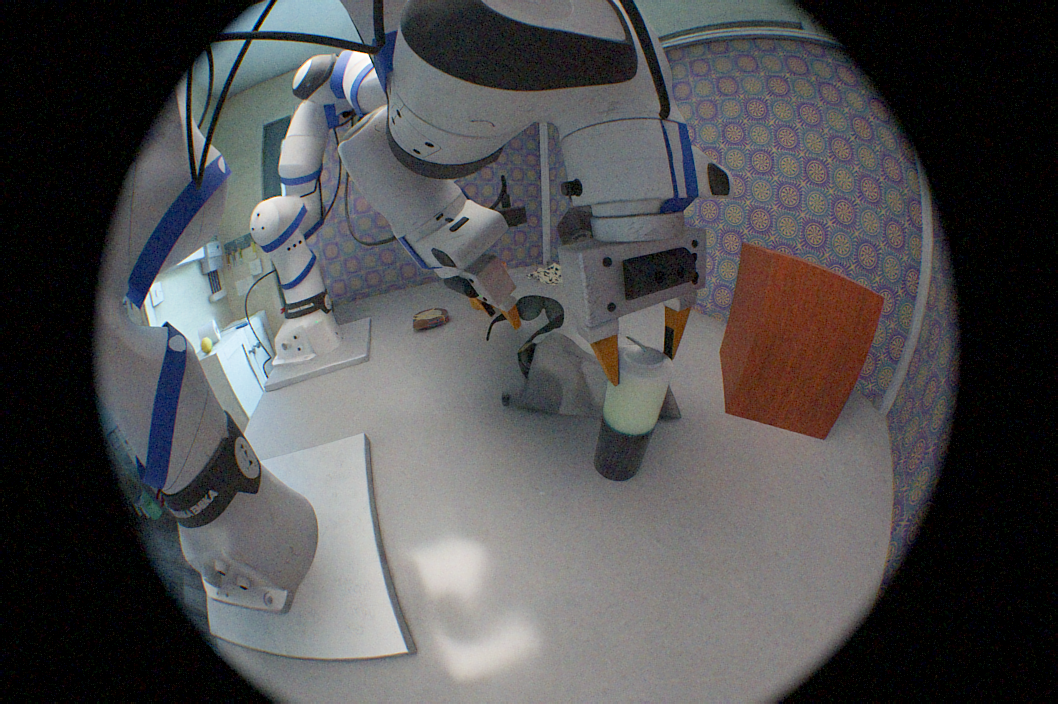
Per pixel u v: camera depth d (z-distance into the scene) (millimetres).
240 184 655
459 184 1011
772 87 221
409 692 58
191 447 63
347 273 924
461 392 420
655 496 235
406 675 74
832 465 178
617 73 72
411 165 158
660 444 301
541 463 292
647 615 125
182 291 429
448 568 178
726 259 586
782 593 84
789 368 247
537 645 114
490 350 545
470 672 89
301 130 284
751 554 141
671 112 93
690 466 262
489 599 153
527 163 1111
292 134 279
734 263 567
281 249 369
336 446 280
